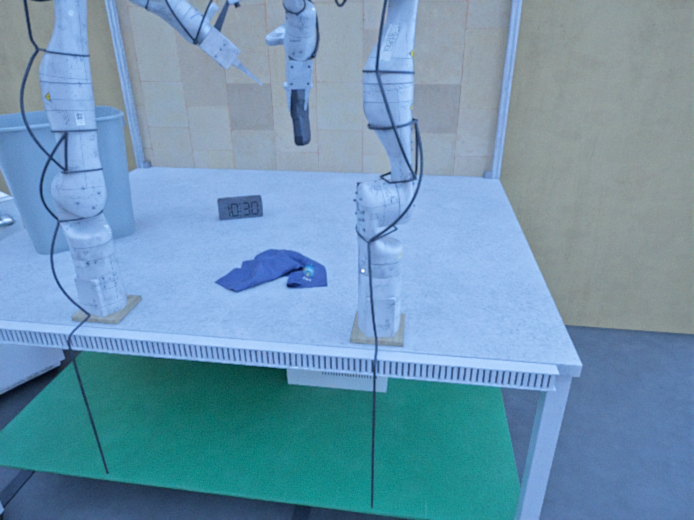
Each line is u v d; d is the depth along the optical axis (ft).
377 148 7.139
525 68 6.832
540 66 6.792
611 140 7.054
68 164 3.281
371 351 3.441
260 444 5.134
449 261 4.661
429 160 7.100
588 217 7.571
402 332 3.547
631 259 7.746
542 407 3.516
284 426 5.355
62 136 3.189
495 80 6.520
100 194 3.464
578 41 6.595
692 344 7.863
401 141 2.976
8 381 6.722
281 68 6.865
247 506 5.361
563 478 5.629
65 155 3.226
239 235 5.288
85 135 3.289
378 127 2.945
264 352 3.490
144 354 3.665
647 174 7.173
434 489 4.618
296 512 5.273
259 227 5.483
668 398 6.771
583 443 6.083
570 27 6.541
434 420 5.405
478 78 6.541
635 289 7.946
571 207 7.547
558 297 8.213
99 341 3.684
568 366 3.279
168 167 8.309
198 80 7.110
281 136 7.277
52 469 4.883
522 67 6.832
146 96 7.327
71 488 5.598
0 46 7.866
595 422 6.392
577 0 6.400
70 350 3.615
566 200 7.513
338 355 3.405
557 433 3.568
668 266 7.702
